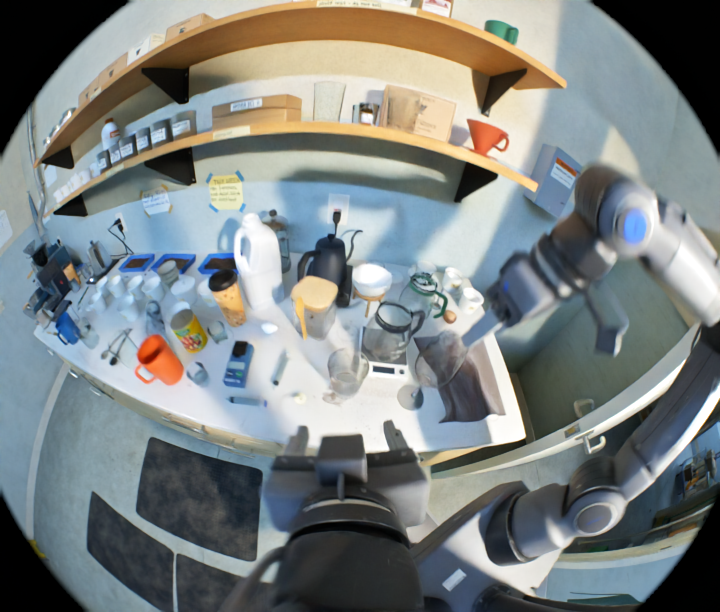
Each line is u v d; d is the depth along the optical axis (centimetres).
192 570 46.7
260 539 75.0
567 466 109.9
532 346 130.1
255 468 102.1
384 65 33.7
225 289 46.3
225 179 60.1
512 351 134.8
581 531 11.3
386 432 21.8
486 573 18.5
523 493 28.2
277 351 55.0
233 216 72.0
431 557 22.2
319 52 30.0
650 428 9.5
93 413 82.3
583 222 11.3
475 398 51.7
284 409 45.5
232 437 64.0
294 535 7.7
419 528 73.5
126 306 50.8
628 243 7.4
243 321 58.5
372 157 57.6
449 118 39.5
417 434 45.5
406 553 6.9
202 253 80.0
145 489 69.3
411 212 71.7
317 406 47.2
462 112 42.5
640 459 9.0
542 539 15.5
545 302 14.7
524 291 15.8
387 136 34.5
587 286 12.9
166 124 29.6
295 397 46.5
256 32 16.9
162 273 56.8
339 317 65.5
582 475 17.8
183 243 78.8
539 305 14.8
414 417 48.2
